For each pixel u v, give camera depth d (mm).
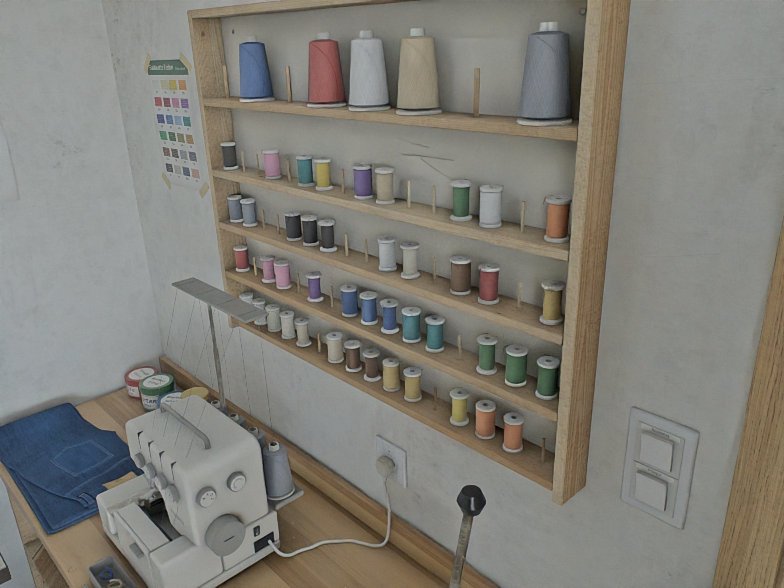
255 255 1441
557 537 1017
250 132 1320
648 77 722
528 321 857
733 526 782
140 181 1821
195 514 1150
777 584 774
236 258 1414
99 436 1685
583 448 895
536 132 760
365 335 1116
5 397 1768
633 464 865
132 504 1286
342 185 1095
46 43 1627
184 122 1530
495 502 1101
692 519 834
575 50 764
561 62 733
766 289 693
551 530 1023
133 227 1892
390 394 1130
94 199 1799
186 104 1501
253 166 1347
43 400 1839
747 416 733
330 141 1141
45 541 1369
